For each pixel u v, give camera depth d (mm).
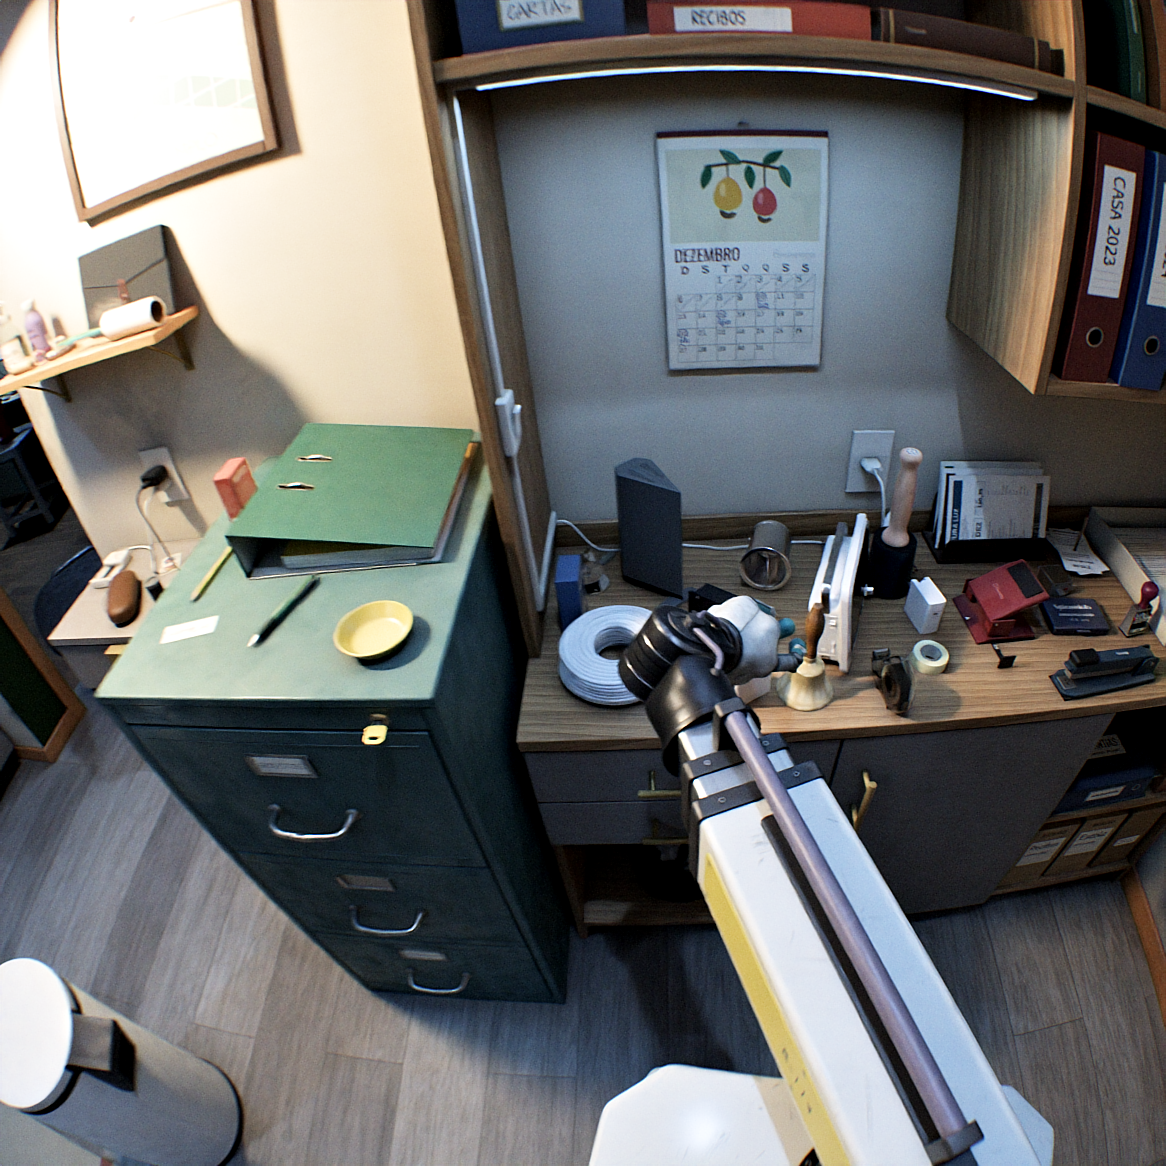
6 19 491
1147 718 1142
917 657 950
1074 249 621
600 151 825
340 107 772
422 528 845
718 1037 1255
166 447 1136
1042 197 610
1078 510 1149
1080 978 1192
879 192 834
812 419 1087
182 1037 1261
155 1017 1293
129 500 1224
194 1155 950
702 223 880
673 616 588
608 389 1070
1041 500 1080
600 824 1075
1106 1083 985
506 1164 1077
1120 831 1197
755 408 1080
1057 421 1047
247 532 810
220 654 741
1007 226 707
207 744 749
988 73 489
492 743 894
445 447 1006
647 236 905
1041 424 1054
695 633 581
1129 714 1208
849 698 932
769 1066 1193
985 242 775
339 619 770
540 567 1090
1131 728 1150
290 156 815
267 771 774
